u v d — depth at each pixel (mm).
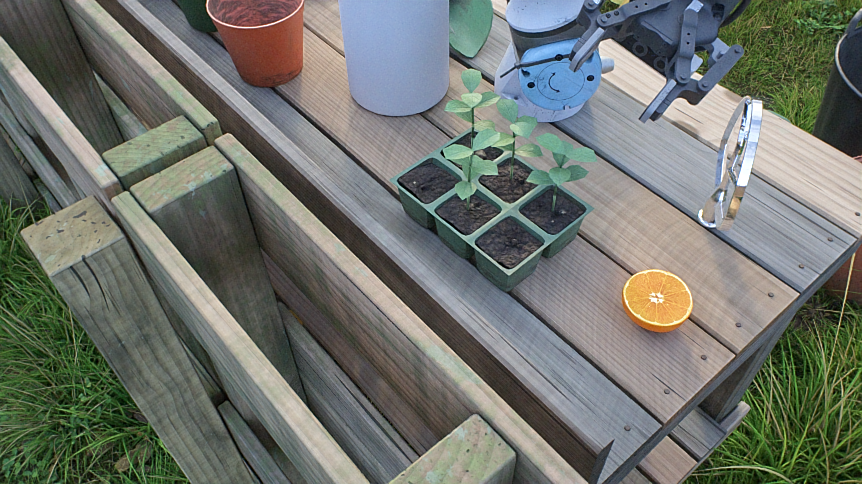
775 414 1484
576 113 999
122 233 692
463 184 778
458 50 1077
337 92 1033
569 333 774
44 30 938
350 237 766
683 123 985
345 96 1027
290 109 1013
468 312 659
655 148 953
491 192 839
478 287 816
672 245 848
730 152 946
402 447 811
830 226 864
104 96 1076
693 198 895
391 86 952
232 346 569
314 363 887
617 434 701
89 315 716
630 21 628
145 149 710
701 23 629
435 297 673
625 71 1059
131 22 997
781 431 1491
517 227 809
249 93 1038
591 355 758
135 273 724
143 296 749
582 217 811
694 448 1261
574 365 750
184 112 742
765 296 801
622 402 723
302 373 987
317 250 633
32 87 777
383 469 901
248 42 970
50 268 664
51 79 982
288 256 719
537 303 800
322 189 763
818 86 2229
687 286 771
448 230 818
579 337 771
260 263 802
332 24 1143
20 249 1832
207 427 961
